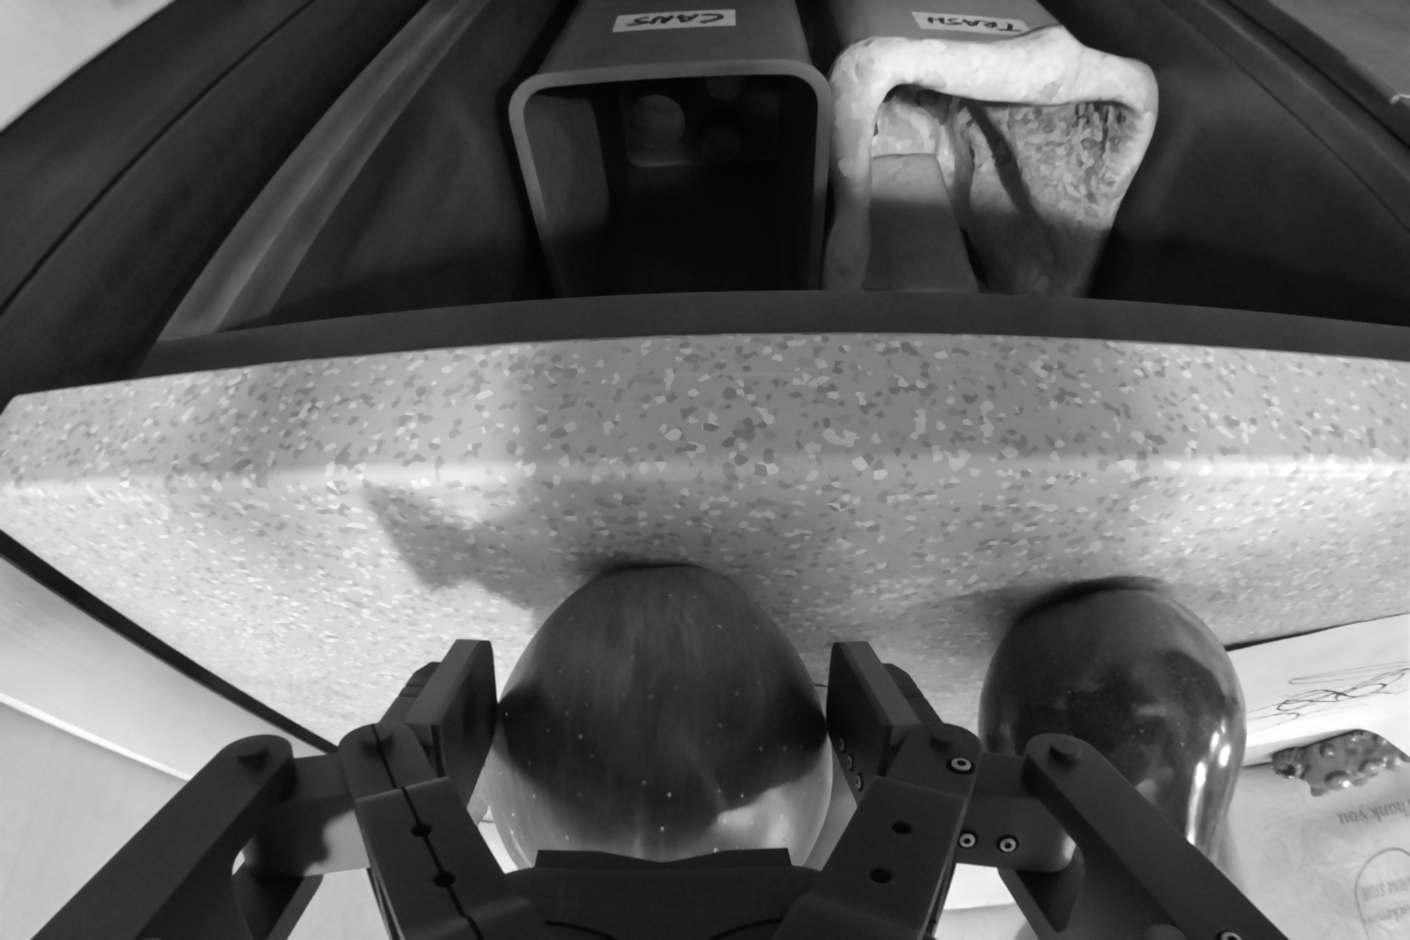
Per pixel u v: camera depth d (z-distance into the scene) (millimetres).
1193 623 153
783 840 125
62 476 142
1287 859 378
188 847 68
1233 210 411
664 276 840
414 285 399
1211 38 399
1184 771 134
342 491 140
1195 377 143
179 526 154
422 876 64
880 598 179
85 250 209
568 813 118
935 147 909
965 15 559
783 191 901
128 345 236
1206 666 143
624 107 908
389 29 427
